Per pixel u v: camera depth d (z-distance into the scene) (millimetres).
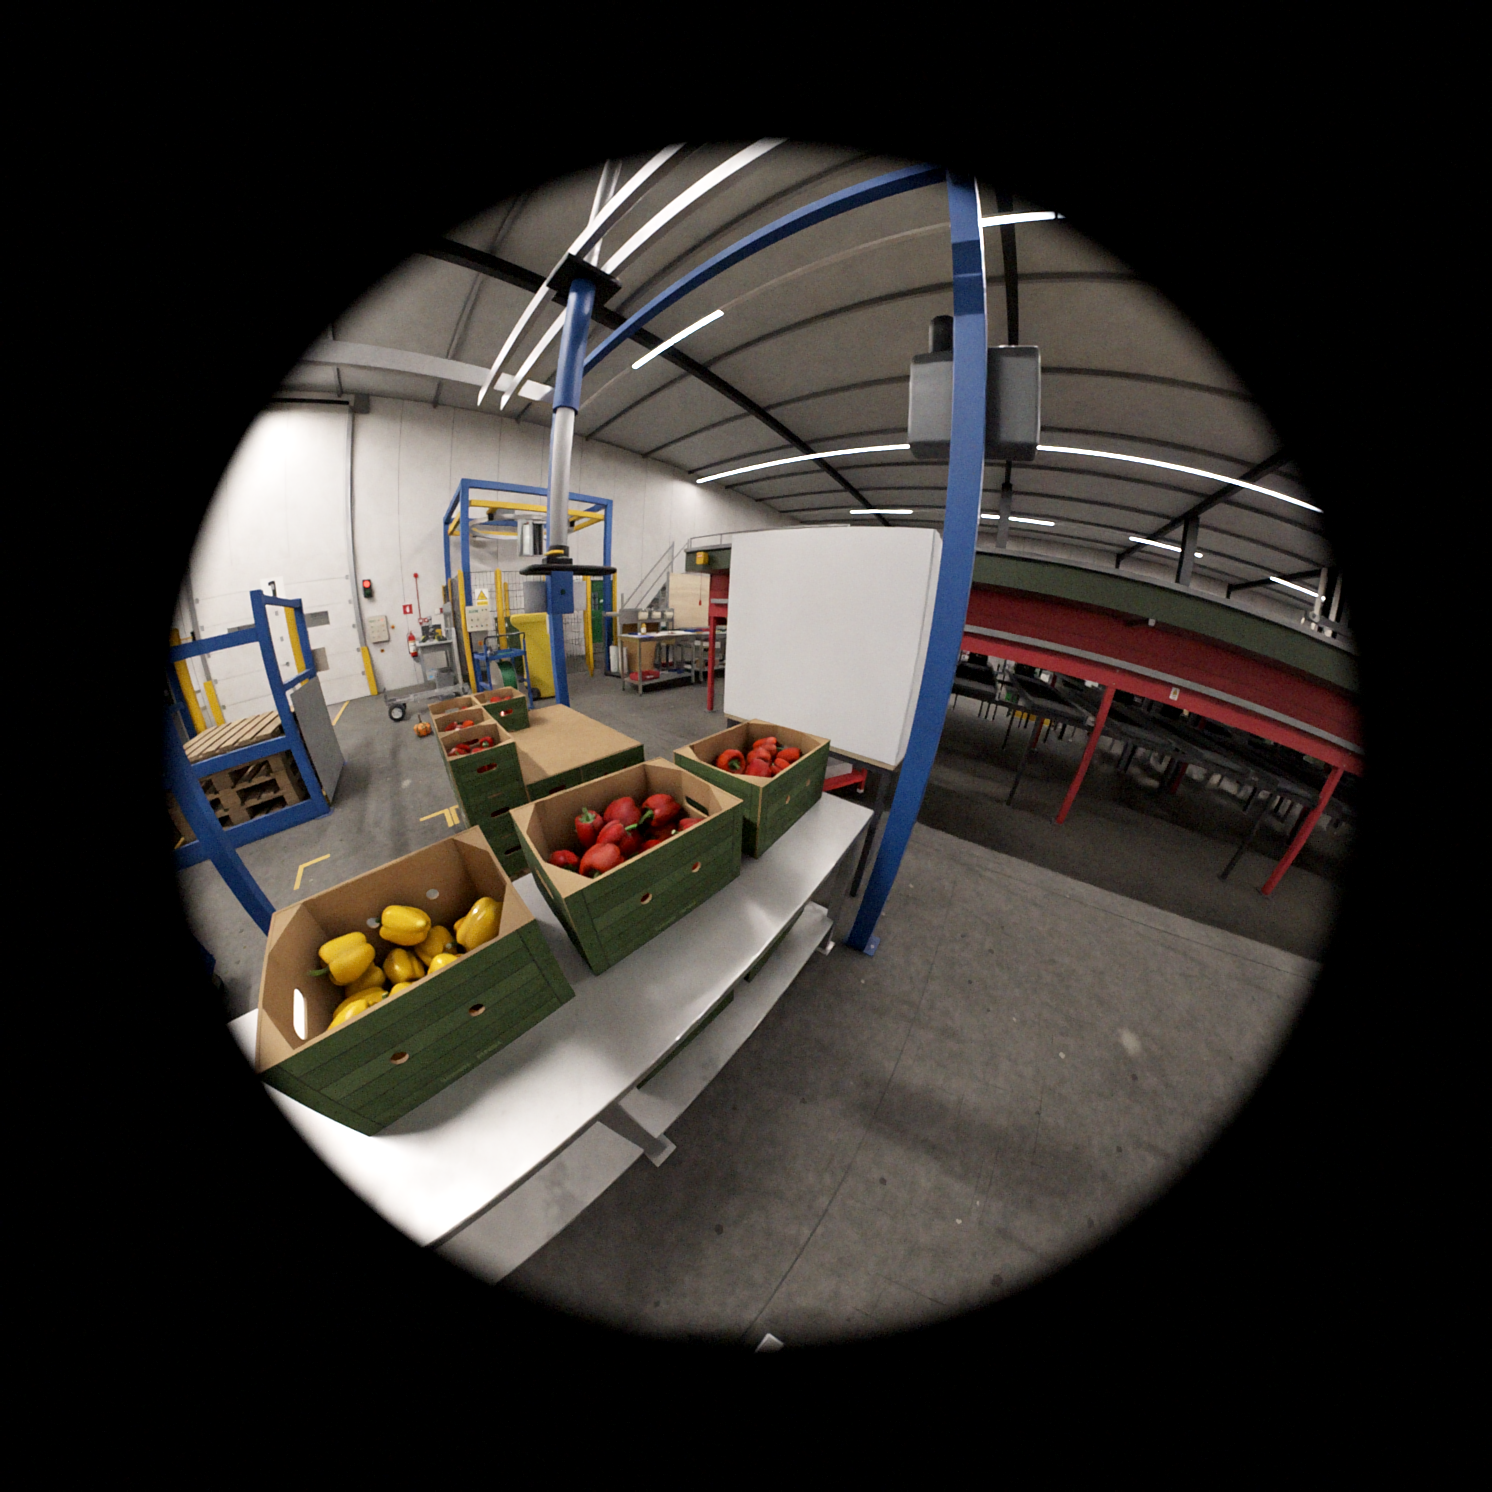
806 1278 319
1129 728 1879
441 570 5023
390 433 3138
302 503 2440
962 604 803
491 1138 227
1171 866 1697
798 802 992
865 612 1233
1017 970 1184
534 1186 363
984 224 946
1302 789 966
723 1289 291
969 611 2377
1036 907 1530
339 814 1579
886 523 12491
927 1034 974
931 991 1146
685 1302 253
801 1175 571
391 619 4502
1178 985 877
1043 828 2279
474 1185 168
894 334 2957
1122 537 7048
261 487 1748
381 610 4288
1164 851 1879
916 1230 402
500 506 3825
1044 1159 489
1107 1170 382
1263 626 867
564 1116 285
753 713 1709
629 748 1806
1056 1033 874
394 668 4806
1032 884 1706
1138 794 2894
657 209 1235
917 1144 626
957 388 591
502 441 4885
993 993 1098
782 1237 417
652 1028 435
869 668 1291
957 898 1646
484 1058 317
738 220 1420
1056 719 2193
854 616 1264
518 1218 288
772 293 2489
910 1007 1088
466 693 4130
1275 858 1506
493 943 327
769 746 1128
